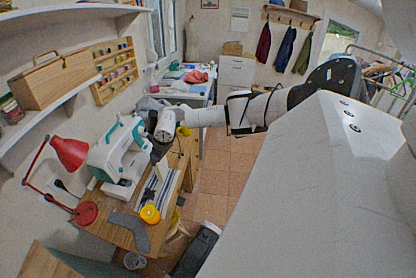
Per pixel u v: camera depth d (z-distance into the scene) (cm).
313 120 8.3
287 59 216.6
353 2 113.2
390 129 5.8
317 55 198.7
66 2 35.4
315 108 9.2
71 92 40.0
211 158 187.8
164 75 159.0
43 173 44.3
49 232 43.1
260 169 8.7
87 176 73.3
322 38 176.2
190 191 147.4
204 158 187.7
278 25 185.3
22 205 32.2
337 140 5.6
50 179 47.7
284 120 11.6
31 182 37.9
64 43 44.0
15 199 29.5
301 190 5.2
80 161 40.1
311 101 10.4
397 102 148.2
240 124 39.9
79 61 40.8
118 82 91.5
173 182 76.8
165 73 168.0
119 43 81.6
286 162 7.4
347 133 5.7
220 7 183.6
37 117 28.5
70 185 60.2
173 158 89.6
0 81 21.5
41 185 42.8
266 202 6.2
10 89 26.1
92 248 71.3
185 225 125.0
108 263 78.9
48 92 31.6
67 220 53.3
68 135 58.3
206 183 160.3
